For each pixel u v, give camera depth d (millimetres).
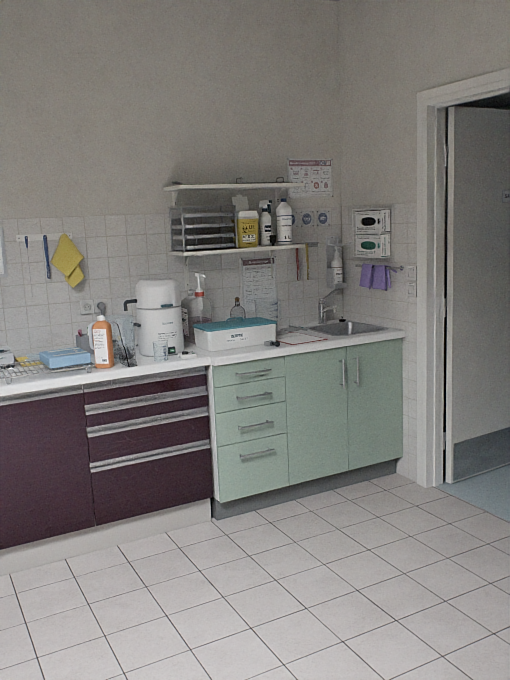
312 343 3480
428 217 3483
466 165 3508
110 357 3082
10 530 2929
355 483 3834
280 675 2260
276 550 3109
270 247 3701
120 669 2325
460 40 3163
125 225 3535
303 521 3393
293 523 3376
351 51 3894
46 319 3409
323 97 3997
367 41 3758
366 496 3660
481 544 3084
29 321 3371
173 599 2742
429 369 3627
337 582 2817
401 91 3561
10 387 2830
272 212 3931
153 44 3483
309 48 3910
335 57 3999
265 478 3472
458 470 3777
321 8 3911
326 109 4018
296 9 3838
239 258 3871
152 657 2382
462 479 3807
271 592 2763
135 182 3536
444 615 2556
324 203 4099
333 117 4048
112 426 3102
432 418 3686
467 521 3317
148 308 3258
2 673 2331
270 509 3549
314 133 4001
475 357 3735
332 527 3314
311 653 2369
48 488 2983
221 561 3031
